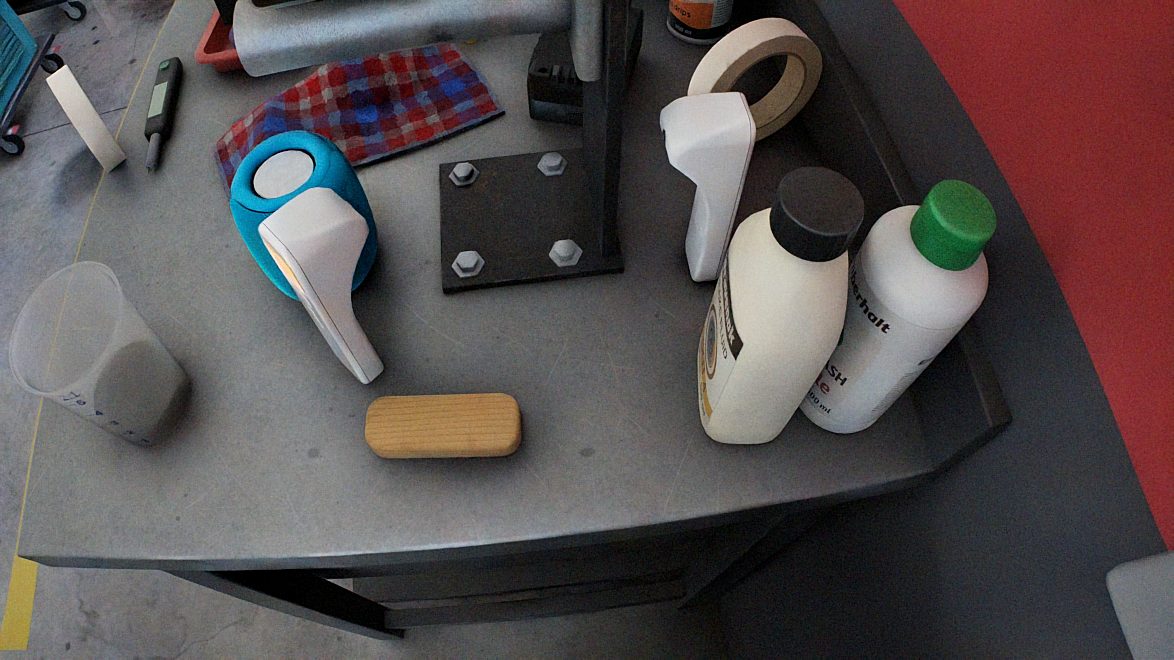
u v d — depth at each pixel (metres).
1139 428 0.245
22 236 1.710
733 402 0.372
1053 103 0.280
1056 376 0.306
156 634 1.168
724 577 0.862
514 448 0.411
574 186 0.528
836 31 0.509
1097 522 0.273
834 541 0.641
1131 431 0.250
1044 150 0.294
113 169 0.575
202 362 0.469
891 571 0.515
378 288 0.496
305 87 0.570
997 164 0.338
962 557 0.405
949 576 0.422
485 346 0.471
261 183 0.415
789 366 0.326
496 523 0.410
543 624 1.199
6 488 1.315
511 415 0.409
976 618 0.384
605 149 0.398
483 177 0.535
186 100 0.617
